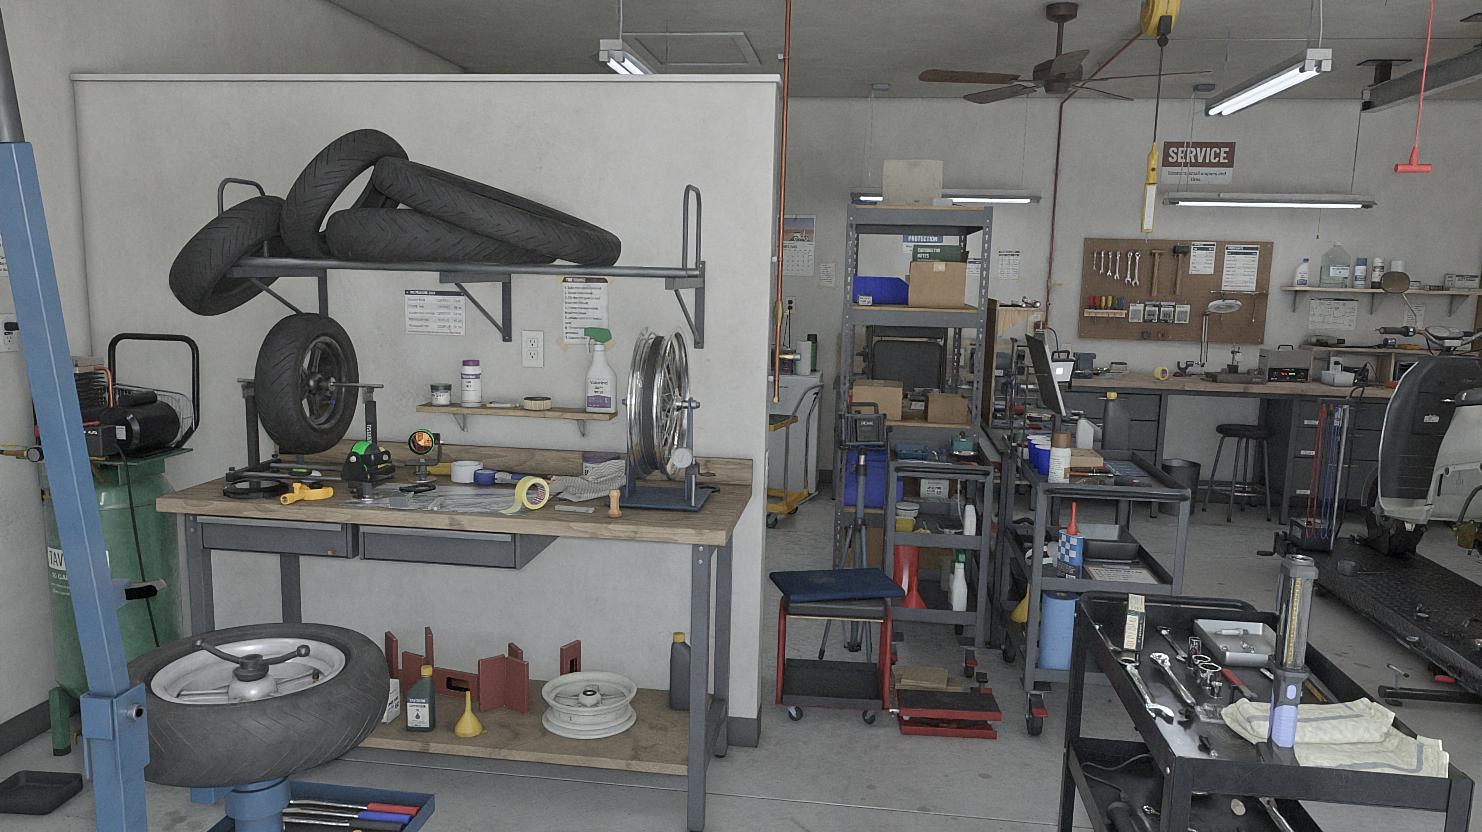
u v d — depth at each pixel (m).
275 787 1.655
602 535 2.695
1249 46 5.317
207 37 4.010
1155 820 2.074
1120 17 4.792
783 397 6.970
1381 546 5.263
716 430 3.233
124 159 3.366
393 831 1.891
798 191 7.321
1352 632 4.626
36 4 3.195
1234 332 7.044
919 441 4.423
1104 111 6.972
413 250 2.590
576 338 3.249
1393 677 4.108
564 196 3.190
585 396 3.274
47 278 1.184
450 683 3.238
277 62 4.481
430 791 3.037
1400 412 4.910
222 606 3.558
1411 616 4.275
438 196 2.526
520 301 3.258
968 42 5.387
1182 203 6.504
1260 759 1.605
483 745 2.904
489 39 5.606
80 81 3.348
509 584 3.403
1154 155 3.826
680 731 3.023
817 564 5.485
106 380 3.491
